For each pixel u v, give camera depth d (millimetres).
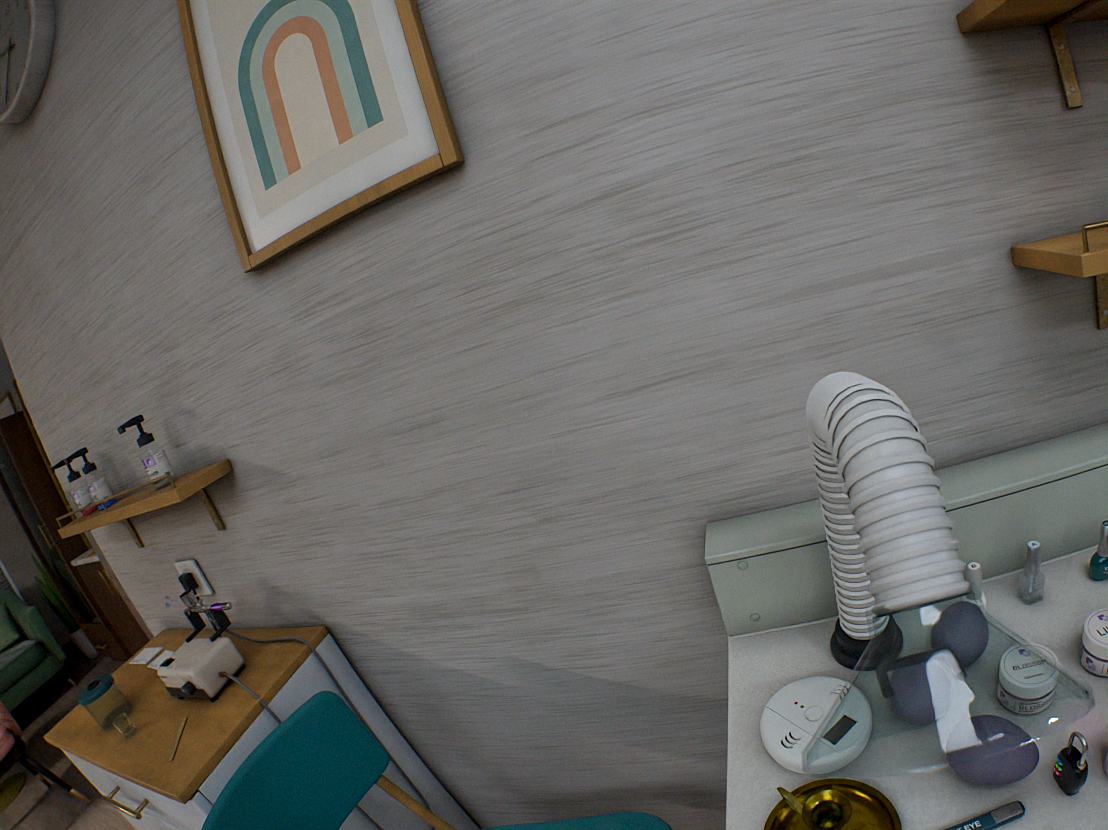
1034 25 413
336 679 819
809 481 629
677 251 559
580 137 529
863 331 560
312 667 778
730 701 529
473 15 491
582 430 644
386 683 877
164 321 680
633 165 533
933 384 568
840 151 499
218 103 539
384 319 629
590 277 580
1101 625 384
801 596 593
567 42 494
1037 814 293
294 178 566
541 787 928
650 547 688
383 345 641
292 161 559
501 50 503
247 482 759
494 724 869
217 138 555
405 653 835
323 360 660
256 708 644
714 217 541
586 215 557
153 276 655
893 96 471
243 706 643
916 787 363
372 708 876
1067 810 283
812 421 387
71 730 619
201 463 765
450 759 939
